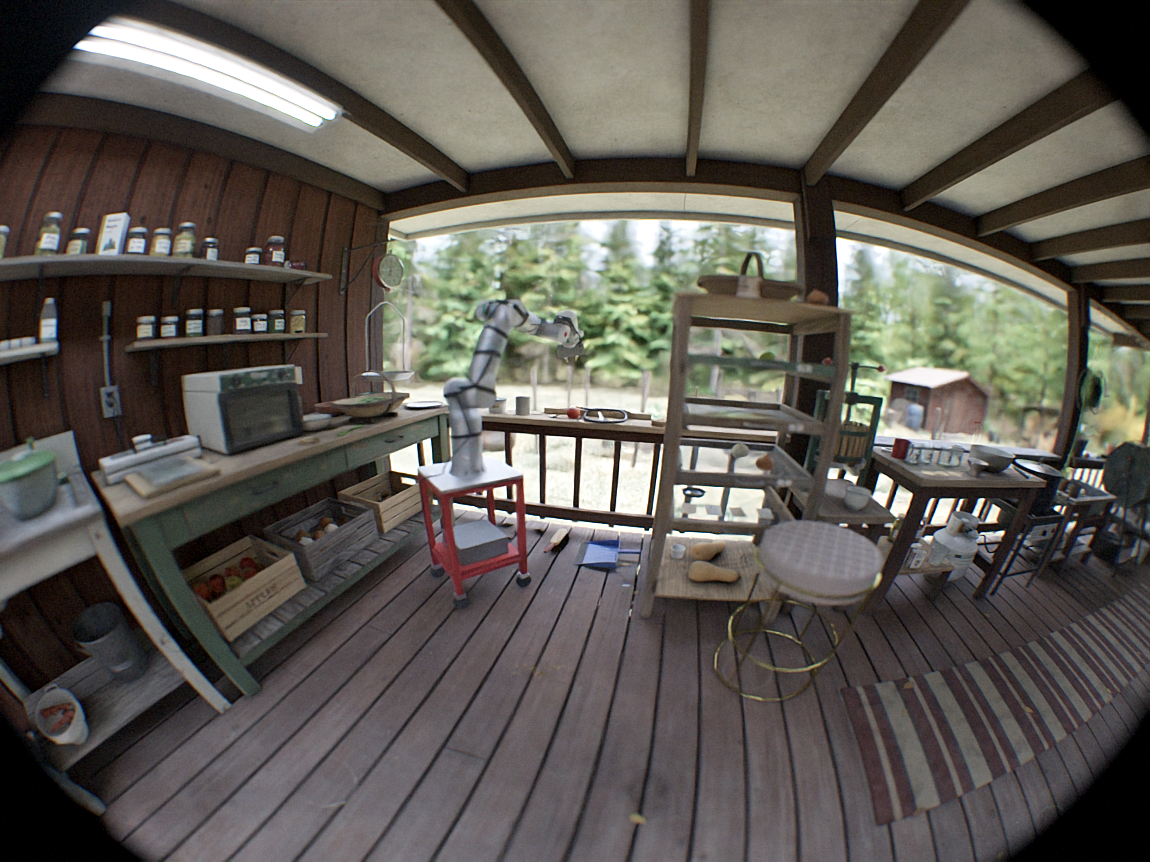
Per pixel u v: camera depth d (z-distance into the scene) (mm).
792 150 1143
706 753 678
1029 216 612
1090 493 868
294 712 660
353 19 341
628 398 14674
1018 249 970
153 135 349
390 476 2087
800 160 1215
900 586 1343
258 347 1302
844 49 386
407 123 1056
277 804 282
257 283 1208
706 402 1599
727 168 1398
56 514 259
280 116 598
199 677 505
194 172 653
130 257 489
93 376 534
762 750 648
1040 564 868
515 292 23840
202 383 847
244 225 1025
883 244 1911
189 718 414
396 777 536
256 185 985
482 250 19378
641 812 485
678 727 800
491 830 409
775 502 1439
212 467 722
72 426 458
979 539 1576
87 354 494
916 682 711
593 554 1916
